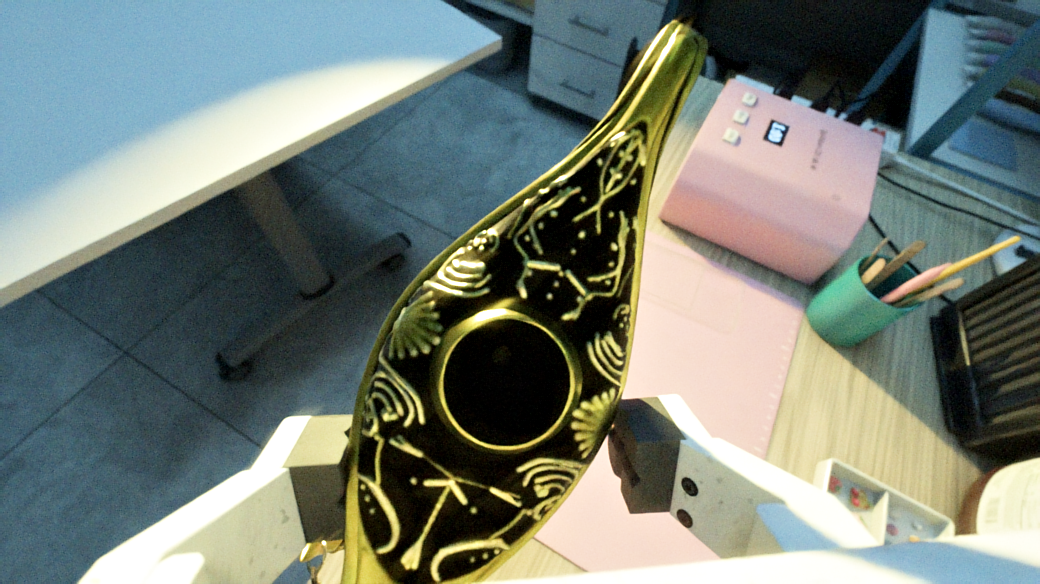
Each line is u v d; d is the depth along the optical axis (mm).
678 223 566
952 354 490
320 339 1270
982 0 998
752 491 73
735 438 436
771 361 483
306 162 1618
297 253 1056
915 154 710
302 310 1189
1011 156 730
